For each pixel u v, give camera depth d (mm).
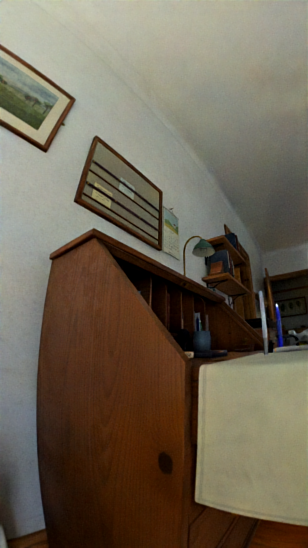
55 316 482
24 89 556
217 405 225
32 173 590
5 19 432
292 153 1802
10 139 525
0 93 476
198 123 1617
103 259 416
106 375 324
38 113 611
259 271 3715
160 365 270
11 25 465
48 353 461
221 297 1027
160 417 245
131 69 1151
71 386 373
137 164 1112
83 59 860
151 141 1309
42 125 625
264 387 201
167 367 263
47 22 636
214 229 1963
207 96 1361
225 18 769
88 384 344
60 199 674
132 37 921
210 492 186
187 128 1674
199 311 983
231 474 183
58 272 535
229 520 278
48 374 440
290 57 935
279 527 421
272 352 497
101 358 342
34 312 538
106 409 303
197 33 890
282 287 4890
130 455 251
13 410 415
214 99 1381
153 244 1051
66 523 274
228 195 2539
